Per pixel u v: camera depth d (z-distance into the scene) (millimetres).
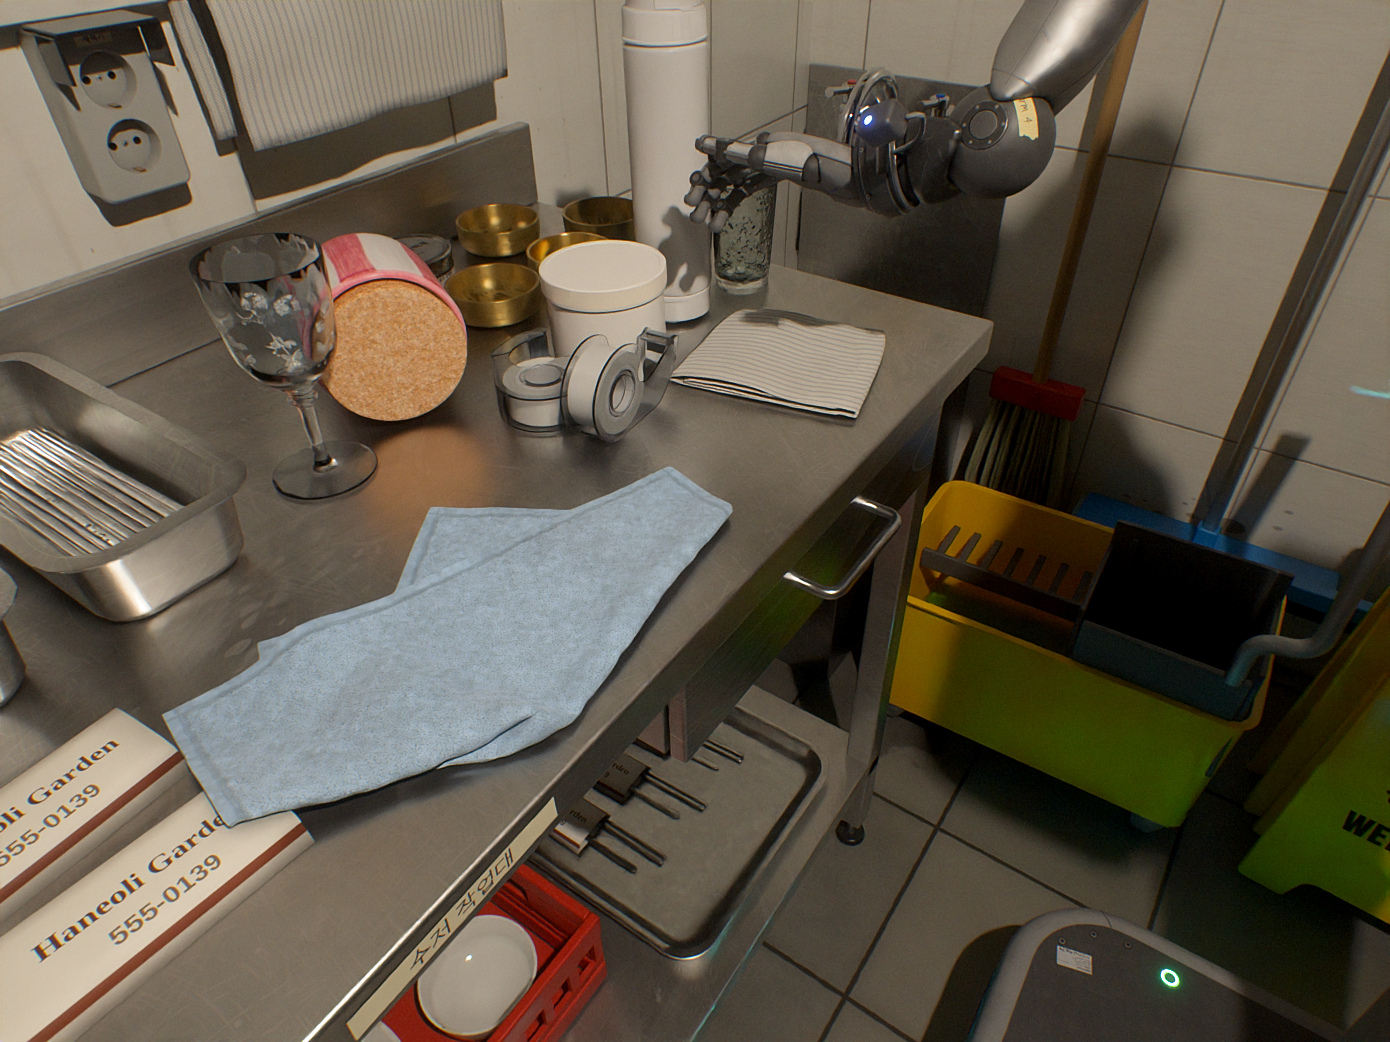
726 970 1041
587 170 1209
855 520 800
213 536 572
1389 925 1285
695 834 1171
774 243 1692
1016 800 1440
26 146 697
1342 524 1470
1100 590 1355
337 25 778
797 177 649
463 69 901
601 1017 1004
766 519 637
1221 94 1269
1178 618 1310
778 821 1183
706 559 604
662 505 642
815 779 1216
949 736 1537
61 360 747
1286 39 1201
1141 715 1234
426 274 711
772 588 631
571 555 600
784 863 1142
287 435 725
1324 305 1328
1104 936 1020
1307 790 1219
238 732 493
